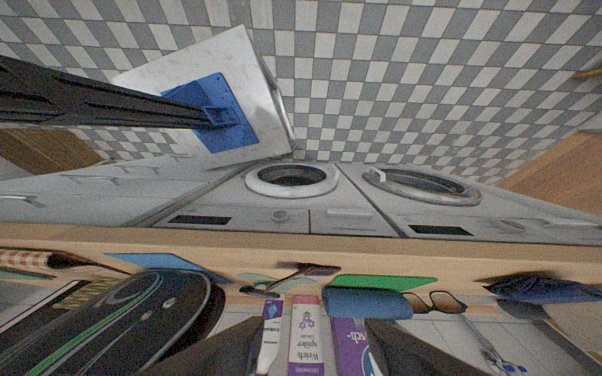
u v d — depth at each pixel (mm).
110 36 564
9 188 335
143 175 465
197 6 504
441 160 939
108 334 146
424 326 477
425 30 530
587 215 342
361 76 633
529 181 1049
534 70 603
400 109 725
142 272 230
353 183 587
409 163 930
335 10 502
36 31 560
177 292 199
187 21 530
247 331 63
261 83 341
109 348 138
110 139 893
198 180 443
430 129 794
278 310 381
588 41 539
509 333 469
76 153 881
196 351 50
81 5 510
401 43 556
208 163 520
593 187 1074
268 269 232
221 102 366
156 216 286
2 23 547
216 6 503
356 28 531
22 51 604
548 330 481
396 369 51
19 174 855
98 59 616
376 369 289
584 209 1267
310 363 305
